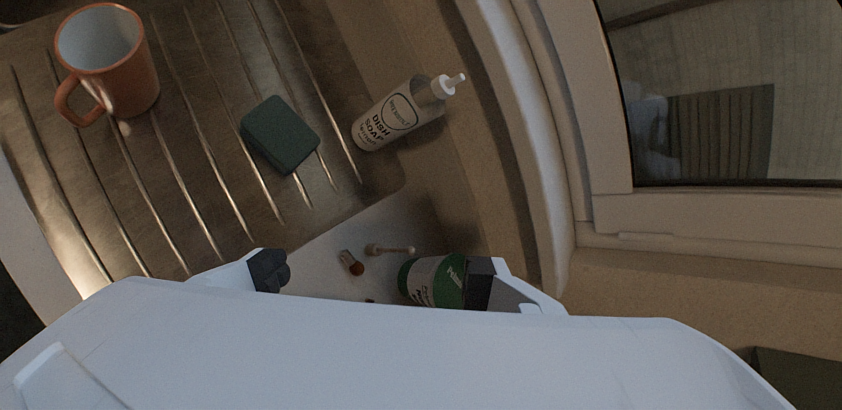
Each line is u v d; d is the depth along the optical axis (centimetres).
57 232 11.8
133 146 16.1
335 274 35.9
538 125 23.6
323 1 25.3
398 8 24.8
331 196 33.6
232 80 21.6
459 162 37.0
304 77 27.4
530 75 22.4
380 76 34.4
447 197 42.5
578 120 23.4
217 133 22.3
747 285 13.5
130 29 9.1
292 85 26.7
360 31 29.9
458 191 39.9
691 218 18.4
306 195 30.9
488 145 32.4
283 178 28.9
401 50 28.6
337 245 35.6
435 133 35.6
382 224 40.0
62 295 12.8
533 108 22.7
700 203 16.7
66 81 6.5
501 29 18.0
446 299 36.0
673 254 23.5
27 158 8.0
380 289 41.2
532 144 23.0
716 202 15.1
